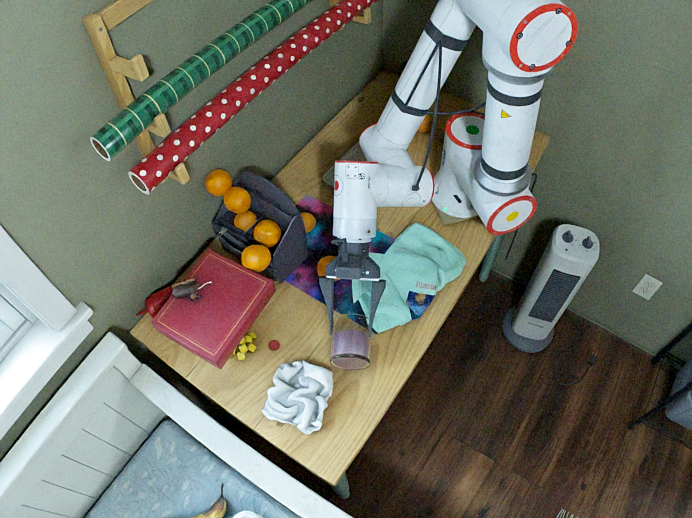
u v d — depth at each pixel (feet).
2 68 1.845
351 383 3.232
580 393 5.527
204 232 3.832
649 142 3.788
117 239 3.045
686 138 3.507
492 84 2.475
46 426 2.768
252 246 3.240
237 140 3.650
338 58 4.271
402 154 3.141
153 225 3.290
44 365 2.762
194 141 2.795
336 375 3.268
